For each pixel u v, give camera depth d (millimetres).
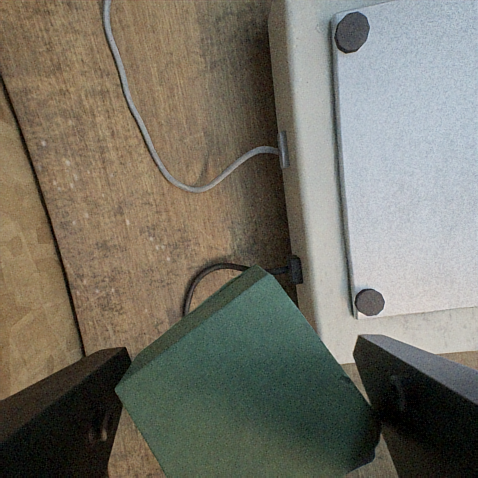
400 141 251
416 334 281
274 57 296
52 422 59
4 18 313
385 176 254
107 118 326
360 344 94
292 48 247
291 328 79
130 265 346
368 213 257
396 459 79
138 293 351
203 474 75
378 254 262
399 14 240
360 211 257
